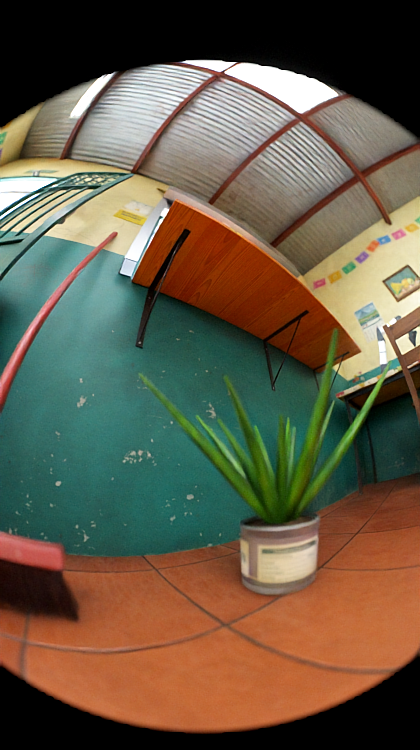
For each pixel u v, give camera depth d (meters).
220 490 0.626
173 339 0.735
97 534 0.390
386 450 1.378
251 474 0.360
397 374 0.976
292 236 2.048
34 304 0.470
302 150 0.883
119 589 0.234
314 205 1.541
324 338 1.035
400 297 1.330
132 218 0.885
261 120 0.610
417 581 0.086
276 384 1.005
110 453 0.488
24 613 0.076
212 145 1.015
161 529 0.482
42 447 0.393
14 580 0.095
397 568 0.152
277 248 2.271
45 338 0.472
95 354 0.552
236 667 0.070
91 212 0.733
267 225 1.972
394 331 0.765
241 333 0.990
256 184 1.460
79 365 0.514
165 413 0.618
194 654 0.095
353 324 1.877
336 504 0.935
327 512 0.792
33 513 0.321
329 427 1.225
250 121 0.649
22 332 0.431
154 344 0.681
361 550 0.289
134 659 0.074
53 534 0.329
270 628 0.134
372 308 1.659
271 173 1.288
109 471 0.470
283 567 0.236
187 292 0.788
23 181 0.507
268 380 0.976
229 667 0.071
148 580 0.288
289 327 0.976
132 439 0.535
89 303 0.588
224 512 0.604
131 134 0.771
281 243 2.187
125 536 0.425
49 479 0.377
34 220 0.376
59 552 0.153
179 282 0.739
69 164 0.802
